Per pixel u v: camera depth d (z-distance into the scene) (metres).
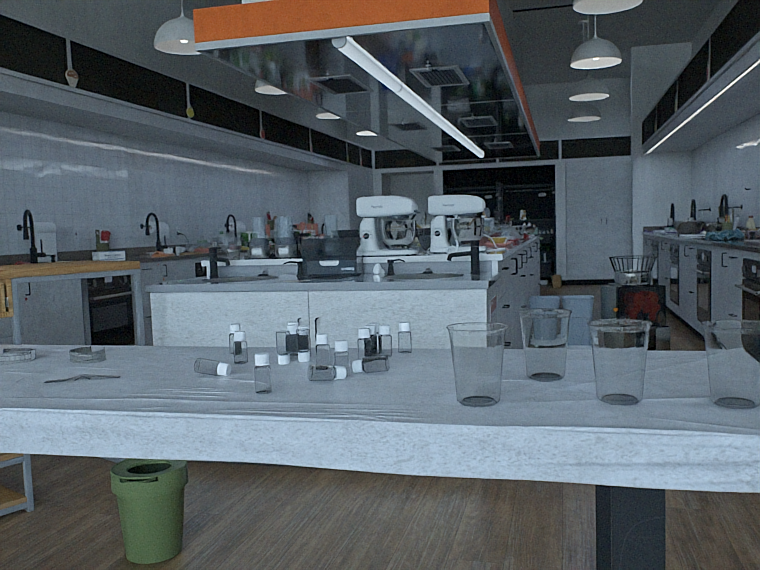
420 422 1.267
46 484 3.277
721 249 5.394
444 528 2.659
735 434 1.135
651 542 1.211
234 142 7.729
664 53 10.410
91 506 2.991
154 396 1.543
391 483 3.144
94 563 2.468
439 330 3.156
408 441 1.266
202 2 7.825
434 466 1.256
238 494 3.072
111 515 2.888
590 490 2.987
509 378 1.592
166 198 7.619
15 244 5.516
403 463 1.269
